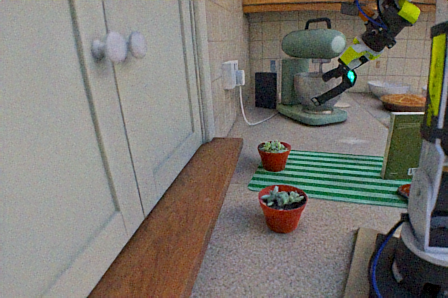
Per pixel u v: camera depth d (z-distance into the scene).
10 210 0.199
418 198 0.318
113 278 0.310
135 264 0.331
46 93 0.234
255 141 0.937
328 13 1.534
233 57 1.111
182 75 0.586
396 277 0.337
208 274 0.405
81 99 0.282
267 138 0.960
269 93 1.345
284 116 1.226
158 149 0.476
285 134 0.992
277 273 0.400
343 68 0.595
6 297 0.188
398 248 0.338
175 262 0.333
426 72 1.567
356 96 1.578
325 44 0.945
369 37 0.541
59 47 0.246
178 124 0.569
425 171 0.314
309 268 0.406
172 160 0.520
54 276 0.243
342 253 0.430
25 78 0.210
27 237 0.215
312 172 0.692
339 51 0.962
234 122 1.173
